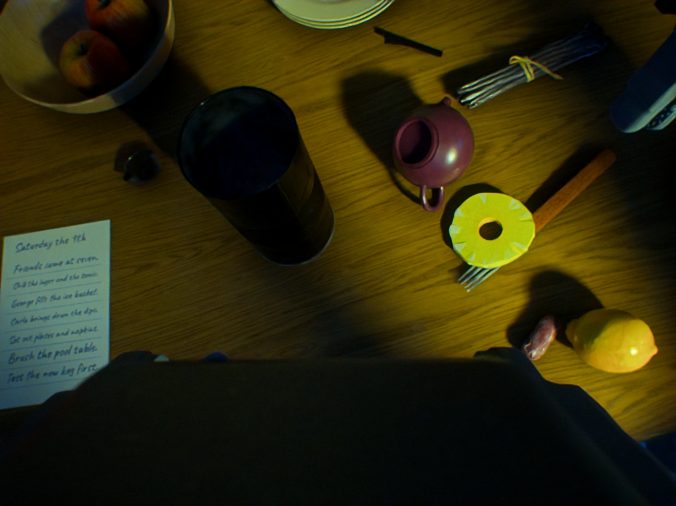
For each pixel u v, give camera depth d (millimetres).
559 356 540
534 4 654
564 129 605
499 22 654
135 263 632
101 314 618
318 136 645
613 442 85
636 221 567
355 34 677
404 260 589
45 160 689
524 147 606
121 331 611
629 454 81
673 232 558
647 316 539
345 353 570
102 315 617
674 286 544
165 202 649
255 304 598
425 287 578
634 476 75
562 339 544
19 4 678
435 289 576
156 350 599
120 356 120
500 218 569
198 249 626
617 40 626
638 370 527
